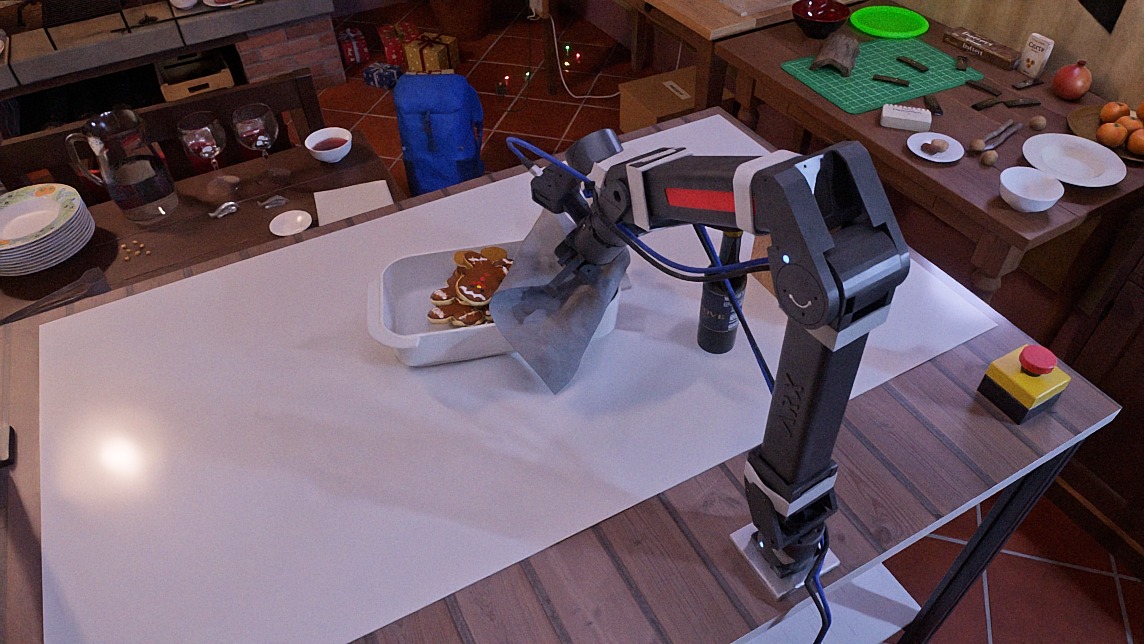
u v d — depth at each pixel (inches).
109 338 41.57
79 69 115.66
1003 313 91.73
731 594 30.42
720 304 37.15
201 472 35.04
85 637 29.42
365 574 31.26
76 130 59.23
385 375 39.20
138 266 54.49
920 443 35.53
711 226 28.61
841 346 21.99
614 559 31.64
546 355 36.62
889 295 21.81
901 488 33.78
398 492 34.10
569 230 42.77
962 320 41.25
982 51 76.55
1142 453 62.87
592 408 37.37
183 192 61.21
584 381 38.64
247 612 30.13
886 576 58.95
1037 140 63.53
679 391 38.04
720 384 38.31
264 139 58.28
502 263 40.58
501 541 32.25
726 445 35.60
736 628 29.41
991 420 36.39
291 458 35.54
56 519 33.32
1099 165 61.47
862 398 37.57
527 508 33.39
